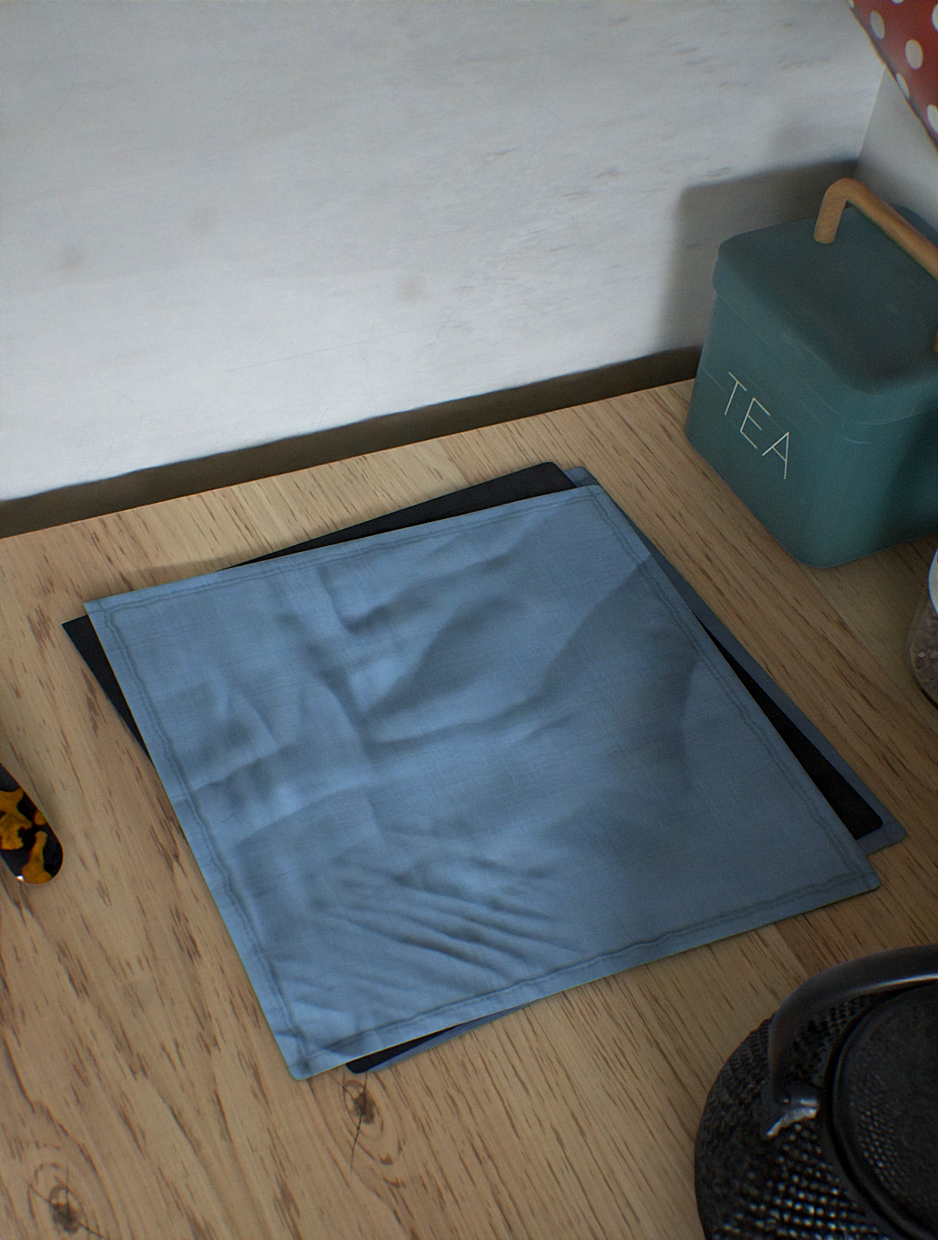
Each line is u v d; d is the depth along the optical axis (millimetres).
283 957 655
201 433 836
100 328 773
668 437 872
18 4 663
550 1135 623
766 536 833
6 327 753
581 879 691
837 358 759
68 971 646
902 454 787
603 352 913
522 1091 633
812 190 899
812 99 859
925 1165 536
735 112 844
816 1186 538
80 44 684
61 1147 602
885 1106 547
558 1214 604
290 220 778
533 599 786
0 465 799
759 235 813
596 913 682
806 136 873
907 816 732
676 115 830
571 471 847
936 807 737
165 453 835
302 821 696
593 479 845
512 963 663
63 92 694
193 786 702
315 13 717
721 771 733
